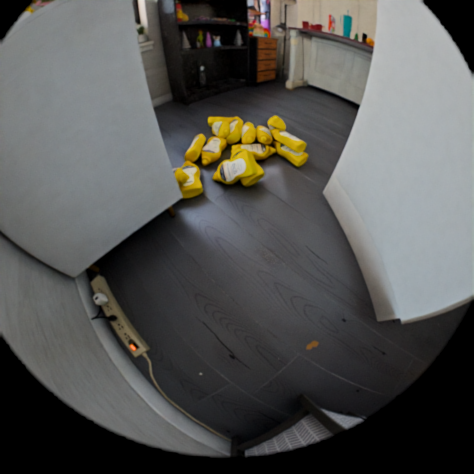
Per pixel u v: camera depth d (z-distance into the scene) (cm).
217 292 42.7
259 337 32.8
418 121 16.9
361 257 41.6
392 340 18.5
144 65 106.4
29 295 11.2
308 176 71.1
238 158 61.7
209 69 146.7
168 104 139.4
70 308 22.5
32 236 18.2
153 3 67.3
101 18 10.9
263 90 154.7
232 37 130.0
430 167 16.1
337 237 50.9
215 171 75.2
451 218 10.2
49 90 12.2
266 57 144.4
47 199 20.1
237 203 63.4
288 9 133.1
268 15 139.1
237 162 61.7
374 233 36.3
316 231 53.5
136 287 42.5
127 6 12.1
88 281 40.4
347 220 49.7
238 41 122.8
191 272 46.9
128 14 13.5
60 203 23.1
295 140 69.7
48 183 19.4
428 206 17.3
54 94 13.4
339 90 146.6
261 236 54.1
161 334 33.1
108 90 21.0
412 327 16.9
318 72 152.4
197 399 18.1
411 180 22.4
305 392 16.8
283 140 73.2
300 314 35.9
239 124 85.5
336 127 103.3
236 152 69.3
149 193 41.7
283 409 13.3
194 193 64.4
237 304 40.1
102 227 34.8
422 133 16.7
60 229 24.8
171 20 74.5
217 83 153.2
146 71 111.5
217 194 66.6
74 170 23.4
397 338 17.8
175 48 93.4
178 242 53.7
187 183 63.5
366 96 30.6
